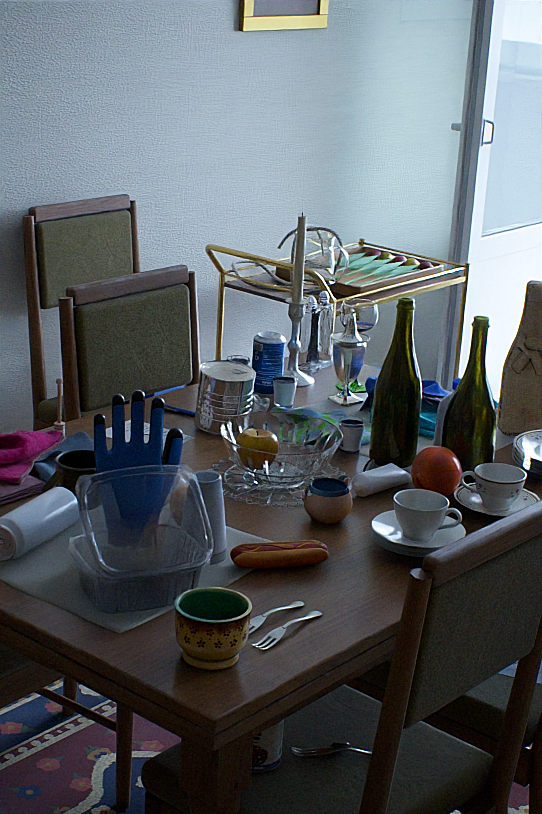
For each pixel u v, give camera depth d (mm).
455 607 1863
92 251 3781
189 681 1849
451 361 4875
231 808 1958
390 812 2095
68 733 3116
